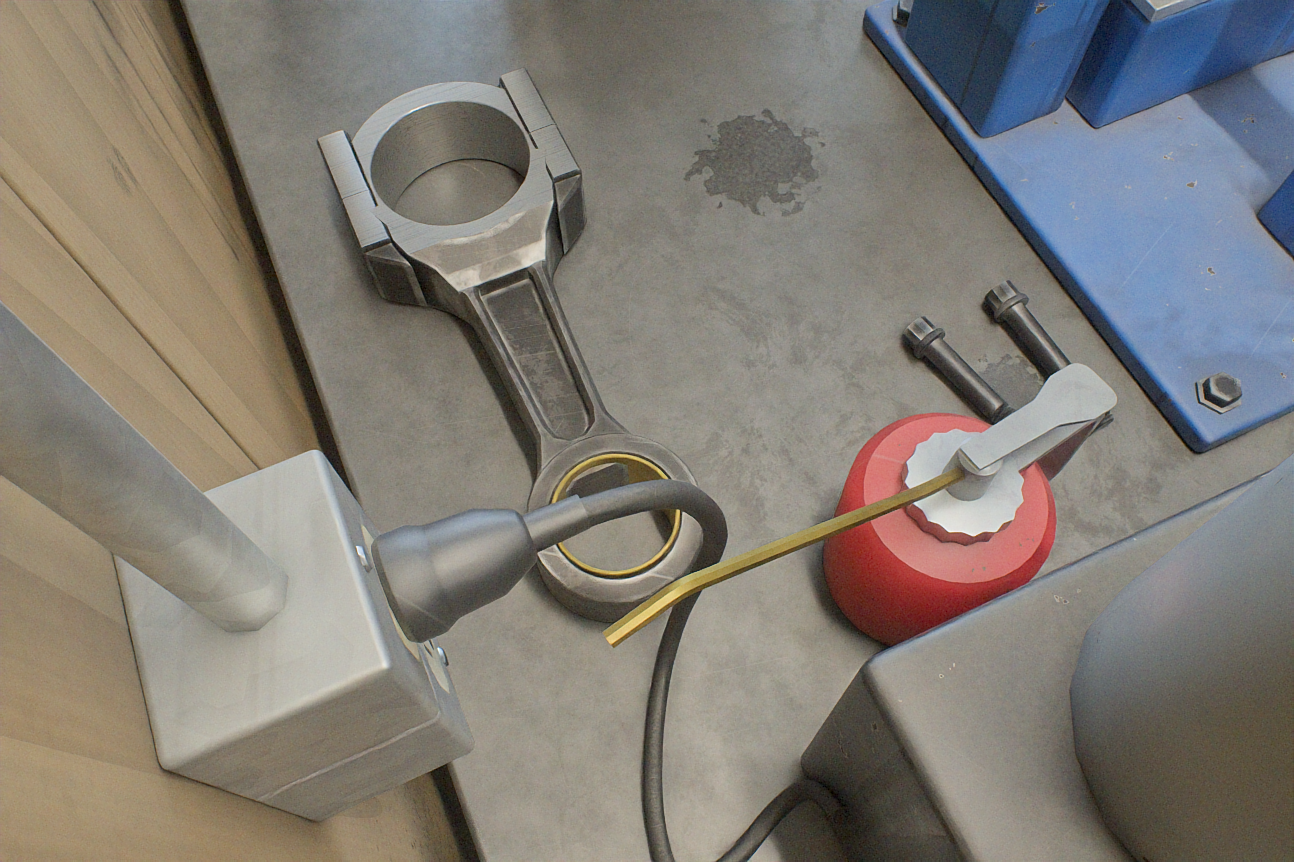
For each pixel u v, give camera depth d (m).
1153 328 0.520
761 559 0.292
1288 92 0.588
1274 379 0.505
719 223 0.577
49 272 0.266
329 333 0.551
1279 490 0.201
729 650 0.468
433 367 0.540
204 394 0.379
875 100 0.615
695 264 0.565
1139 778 0.248
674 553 0.449
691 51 0.638
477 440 0.520
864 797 0.351
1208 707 0.212
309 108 0.625
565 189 0.536
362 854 0.335
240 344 0.495
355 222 0.524
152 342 0.339
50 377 0.139
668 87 0.625
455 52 0.643
